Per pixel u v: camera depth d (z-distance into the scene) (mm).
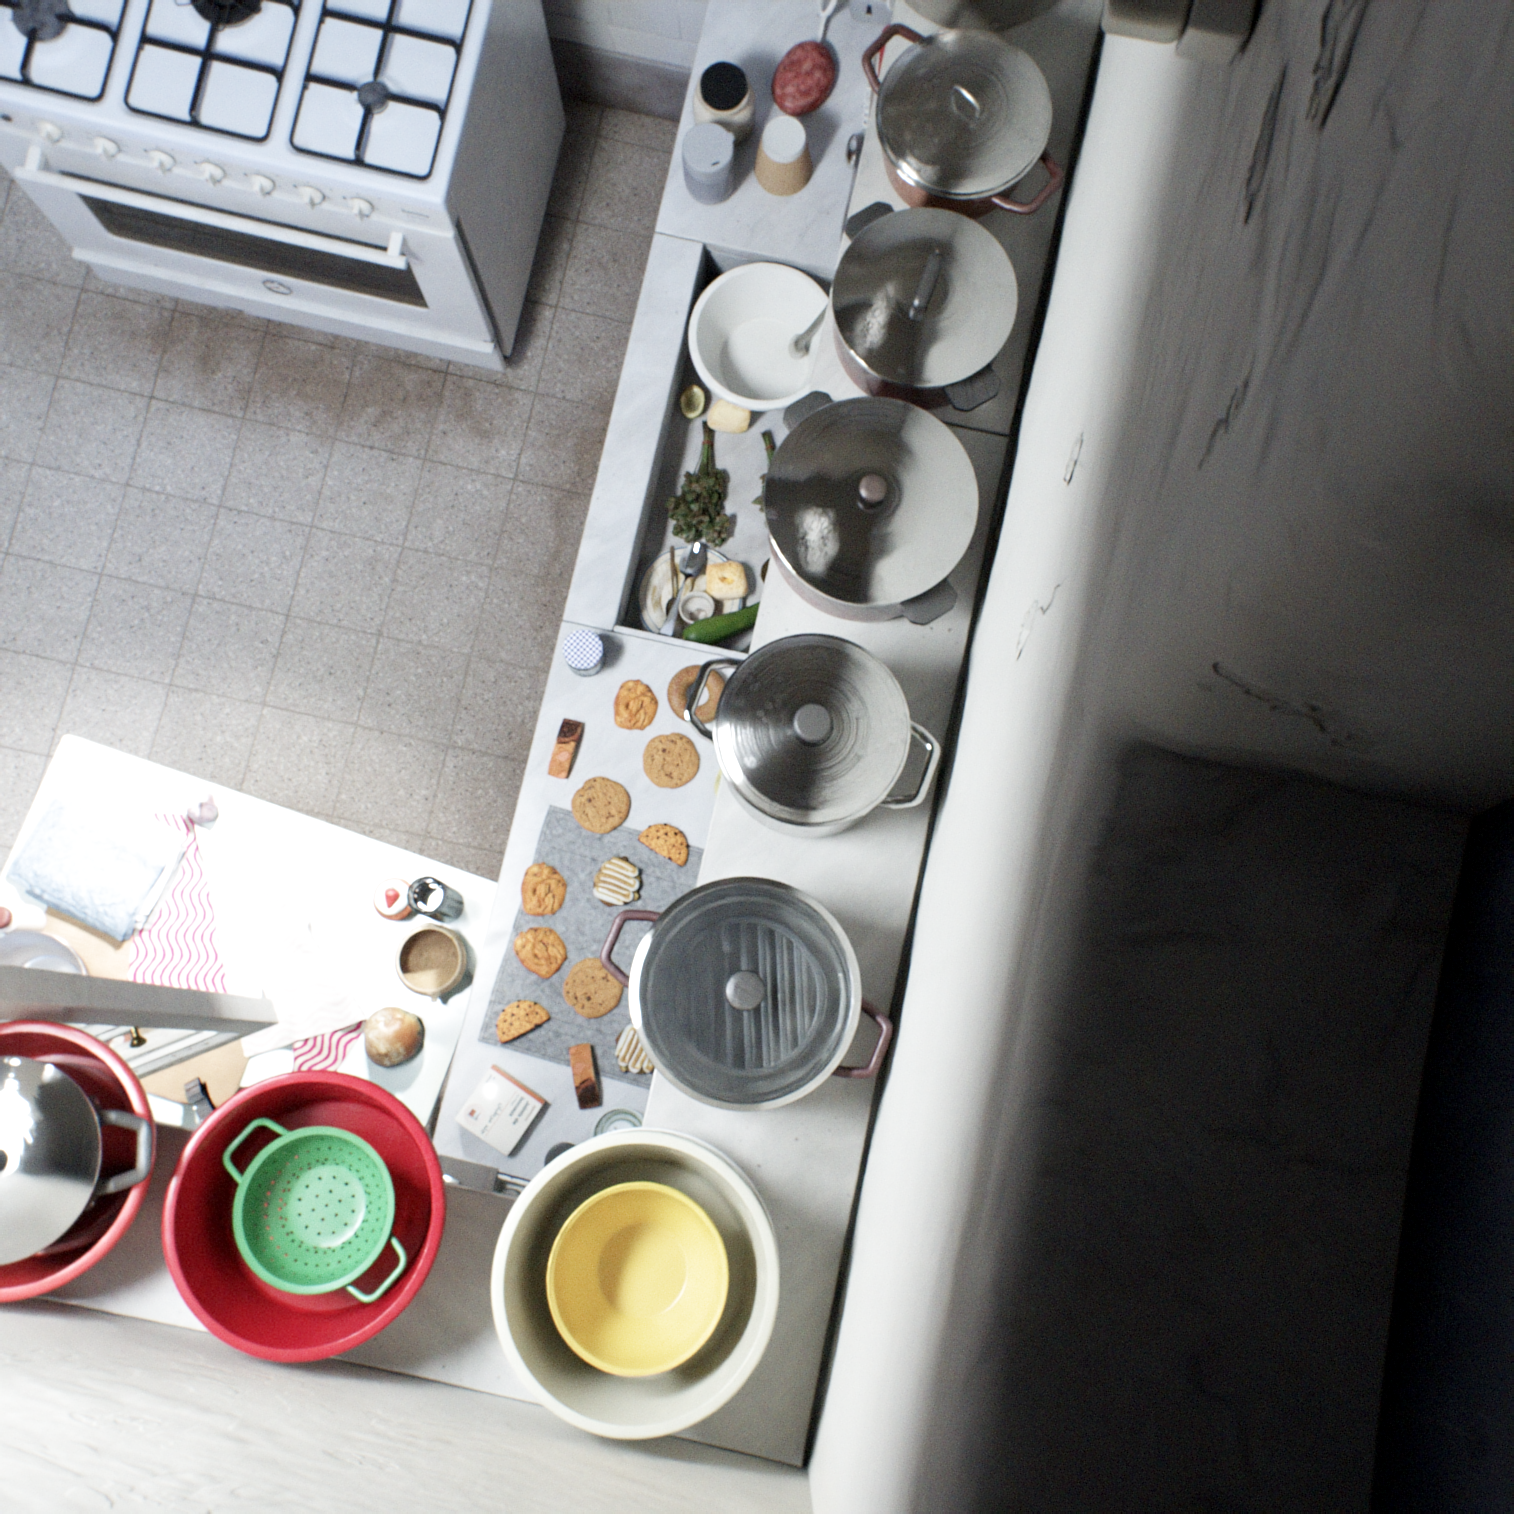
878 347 2139
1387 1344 902
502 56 3536
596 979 3060
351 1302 2068
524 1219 1962
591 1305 2024
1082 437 1400
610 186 4296
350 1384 1961
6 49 3368
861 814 2023
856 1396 1635
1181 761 937
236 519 4165
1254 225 865
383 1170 2019
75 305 4246
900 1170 1654
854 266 2156
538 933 3076
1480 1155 835
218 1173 2054
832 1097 2107
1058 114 2305
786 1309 2069
